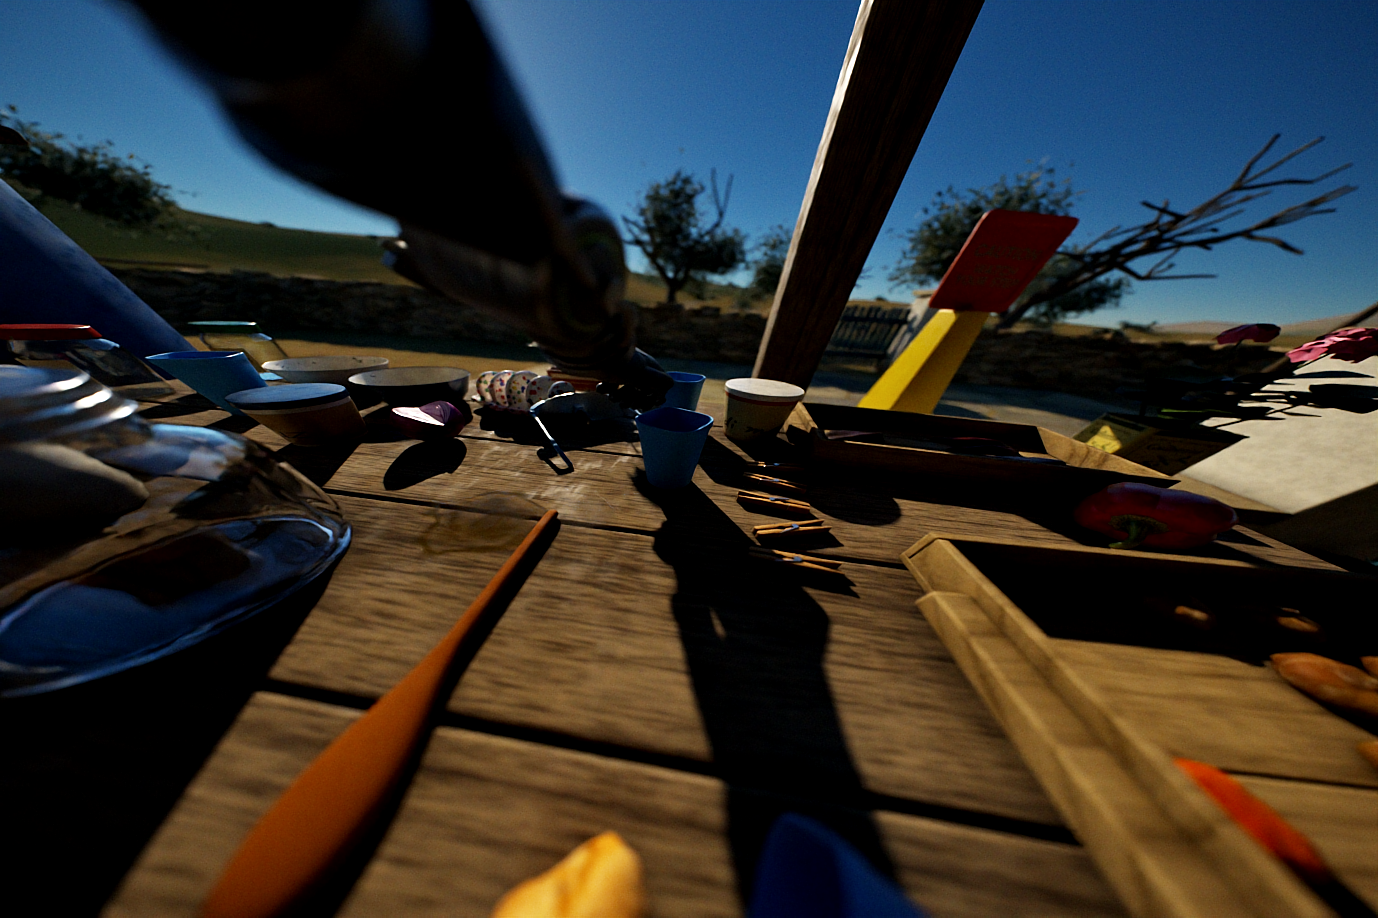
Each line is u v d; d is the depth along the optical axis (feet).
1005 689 0.441
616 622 0.581
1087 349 14.099
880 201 1.373
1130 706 0.486
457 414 1.182
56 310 1.441
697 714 0.458
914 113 1.185
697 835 0.352
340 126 0.181
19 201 1.434
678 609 0.614
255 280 16.890
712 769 0.639
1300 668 0.525
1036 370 15.049
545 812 0.361
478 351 14.882
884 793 0.395
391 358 12.162
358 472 0.984
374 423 1.340
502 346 16.783
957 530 0.914
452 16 0.180
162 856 0.317
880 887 0.245
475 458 1.117
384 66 0.168
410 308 17.190
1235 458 2.285
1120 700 0.494
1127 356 14.172
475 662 0.502
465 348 15.416
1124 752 0.370
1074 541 0.902
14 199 1.413
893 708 0.482
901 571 0.748
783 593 0.666
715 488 1.038
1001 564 0.738
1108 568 0.710
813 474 1.178
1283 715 0.489
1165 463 1.990
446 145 0.196
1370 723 0.487
